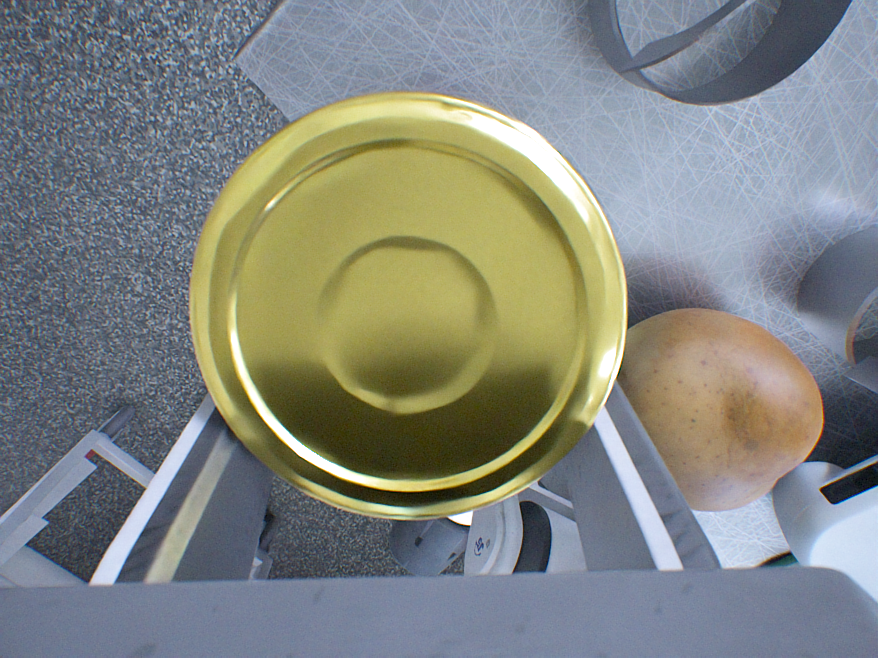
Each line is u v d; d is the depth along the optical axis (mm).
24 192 1121
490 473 92
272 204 83
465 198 82
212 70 1001
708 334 206
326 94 216
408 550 1057
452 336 88
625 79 207
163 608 53
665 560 69
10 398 1363
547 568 601
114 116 1045
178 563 73
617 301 85
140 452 1425
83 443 1166
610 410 97
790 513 262
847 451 283
